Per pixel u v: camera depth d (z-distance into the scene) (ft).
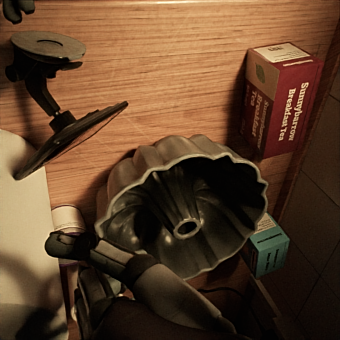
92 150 1.548
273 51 1.479
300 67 1.363
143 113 1.525
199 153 1.362
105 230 1.706
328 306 2.063
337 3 1.536
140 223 1.921
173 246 2.010
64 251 0.704
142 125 1.562
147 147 1.504
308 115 1.549
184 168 1.749
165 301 0.550
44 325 0.906
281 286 2.505
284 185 2.215
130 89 1.432
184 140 1.491
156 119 1.569
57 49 1.076
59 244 0.710
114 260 0.648
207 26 1.384
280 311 2.578
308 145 1.969
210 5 1.336
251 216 1.805
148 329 0.524
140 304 0.570
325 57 1.703
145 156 1.422
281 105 1.452
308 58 1.418
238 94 1.649
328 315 2.077
